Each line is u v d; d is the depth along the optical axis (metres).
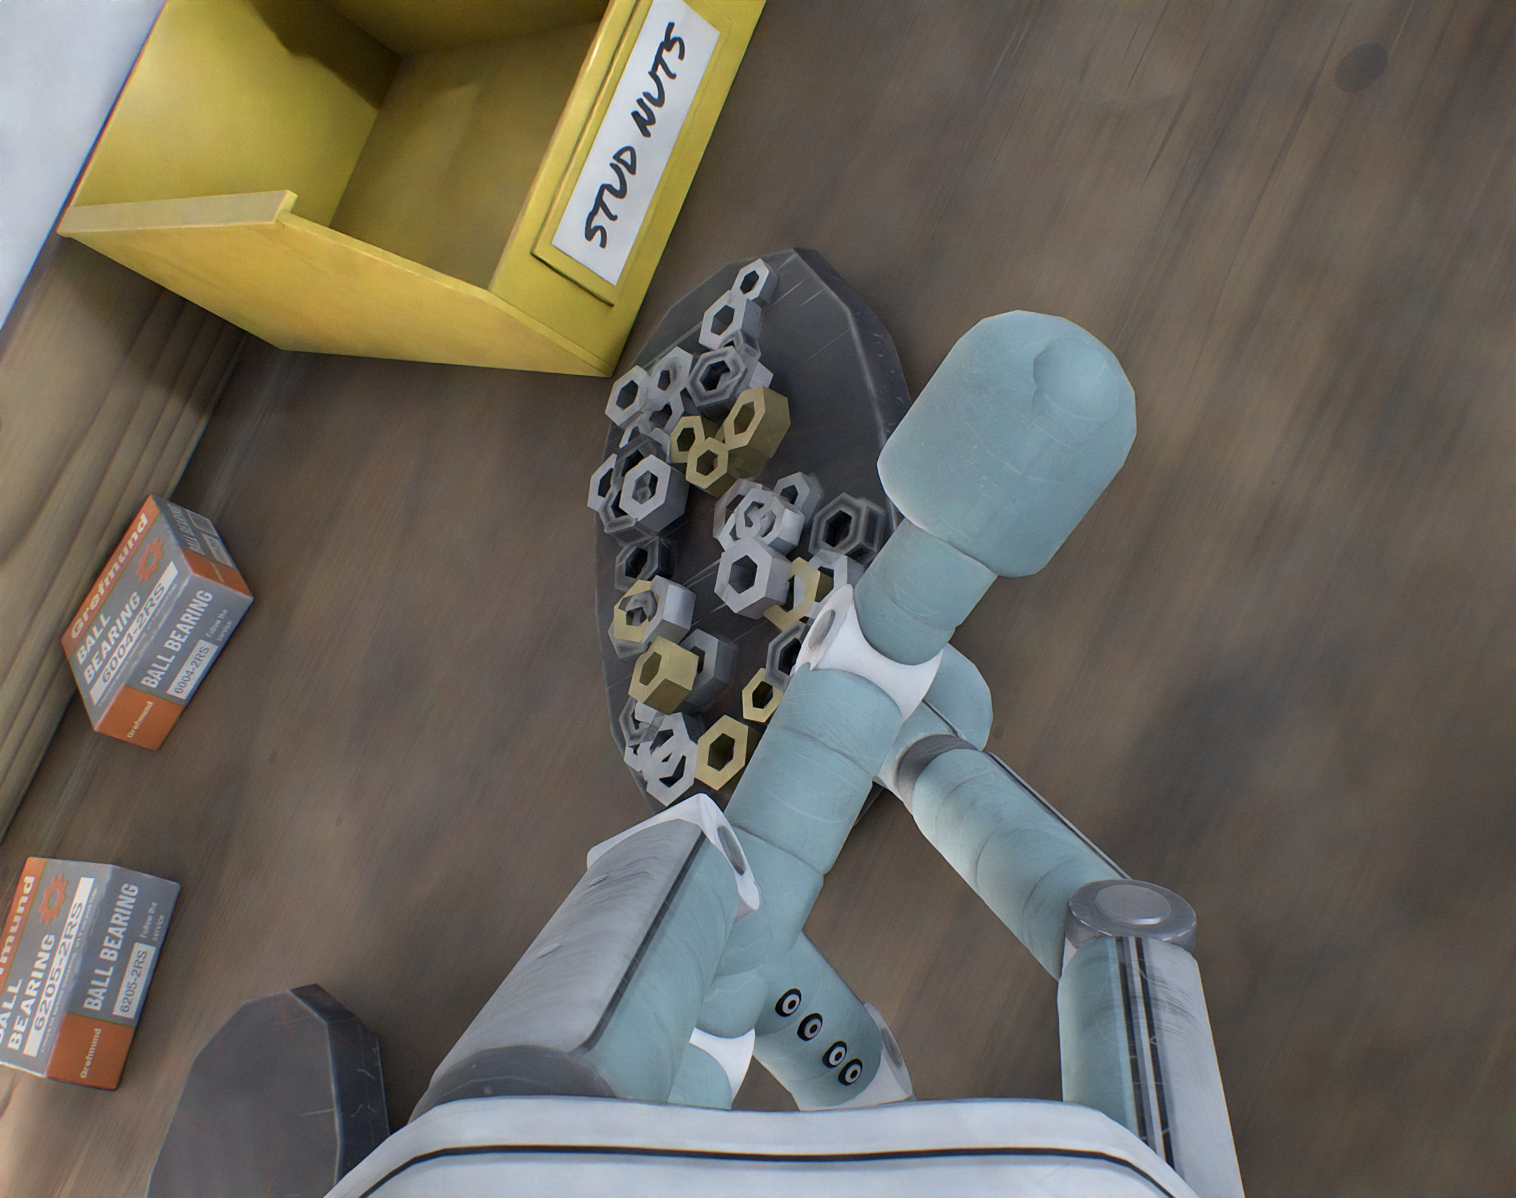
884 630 0.196
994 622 0.311
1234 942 0.255
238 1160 0.385
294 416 0.545
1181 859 0.267
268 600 0.512
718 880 0.172
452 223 0.509
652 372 0.381
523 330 0.413
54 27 0.551
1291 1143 0.238
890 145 0.382
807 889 0.194
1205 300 0.304
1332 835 0.251
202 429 0.589
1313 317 0.286
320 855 0.441
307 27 0.556
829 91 0.406
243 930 0.454
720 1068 0.187
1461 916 0.234
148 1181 0.408
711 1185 0.096
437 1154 0.097
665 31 0.418
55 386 0.556
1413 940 0.237
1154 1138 0.151
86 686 0.527
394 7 0.539
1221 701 0.272
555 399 0.441
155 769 0.524
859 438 0.332
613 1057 0.119
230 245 0.447
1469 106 0.280
